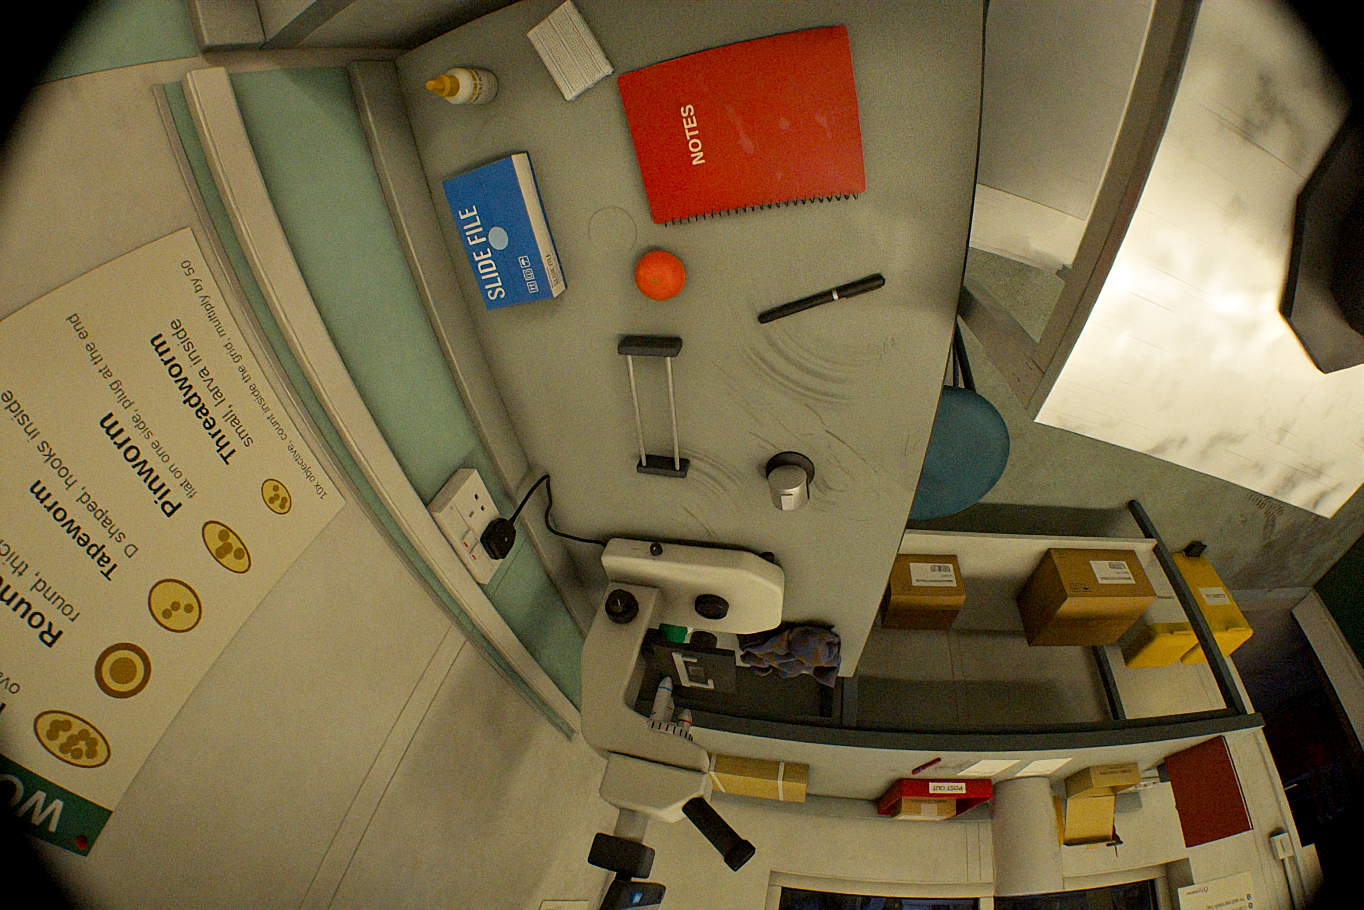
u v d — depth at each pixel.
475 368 0.568
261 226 0.261
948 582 1.247
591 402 0.600
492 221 0.422
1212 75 0.108
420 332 0.486
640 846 0.439
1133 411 0.248
